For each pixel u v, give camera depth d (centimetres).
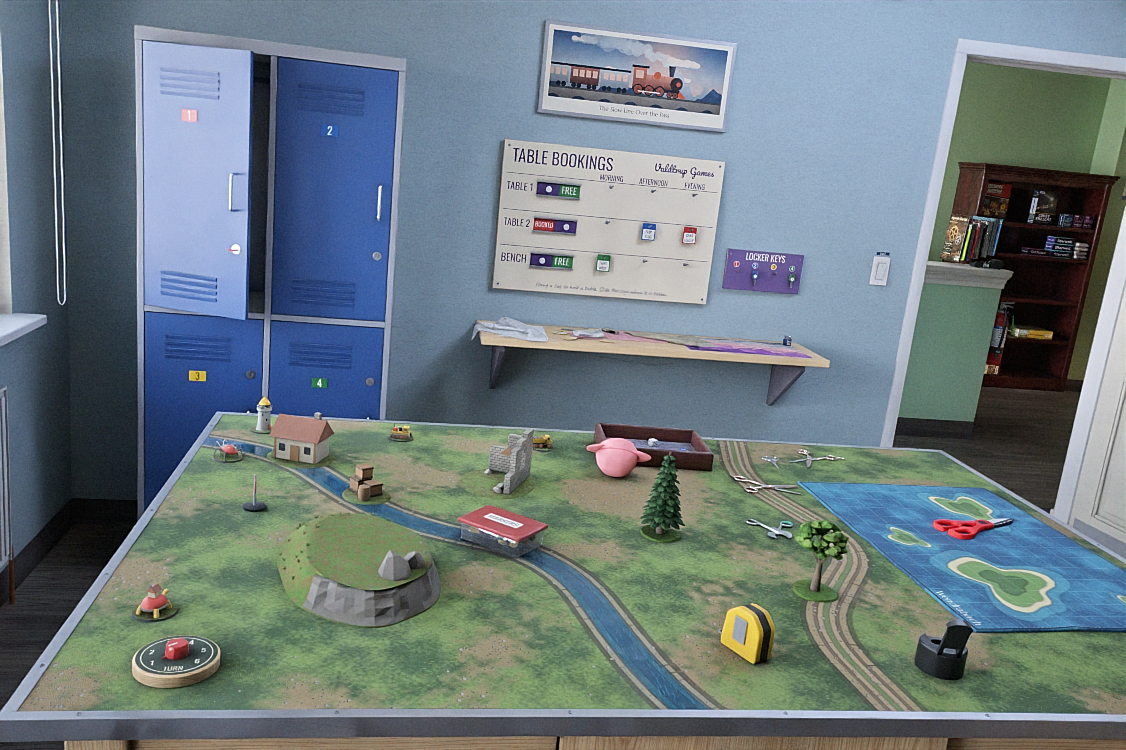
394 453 207.7
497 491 189.6
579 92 358.3
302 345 321.5
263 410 211.8
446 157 358.1
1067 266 823.8
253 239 353.1
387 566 139.5
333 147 308.1
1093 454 425.6
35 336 321.7
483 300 373.3
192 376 318.7
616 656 133.1
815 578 159.3
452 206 362.8
